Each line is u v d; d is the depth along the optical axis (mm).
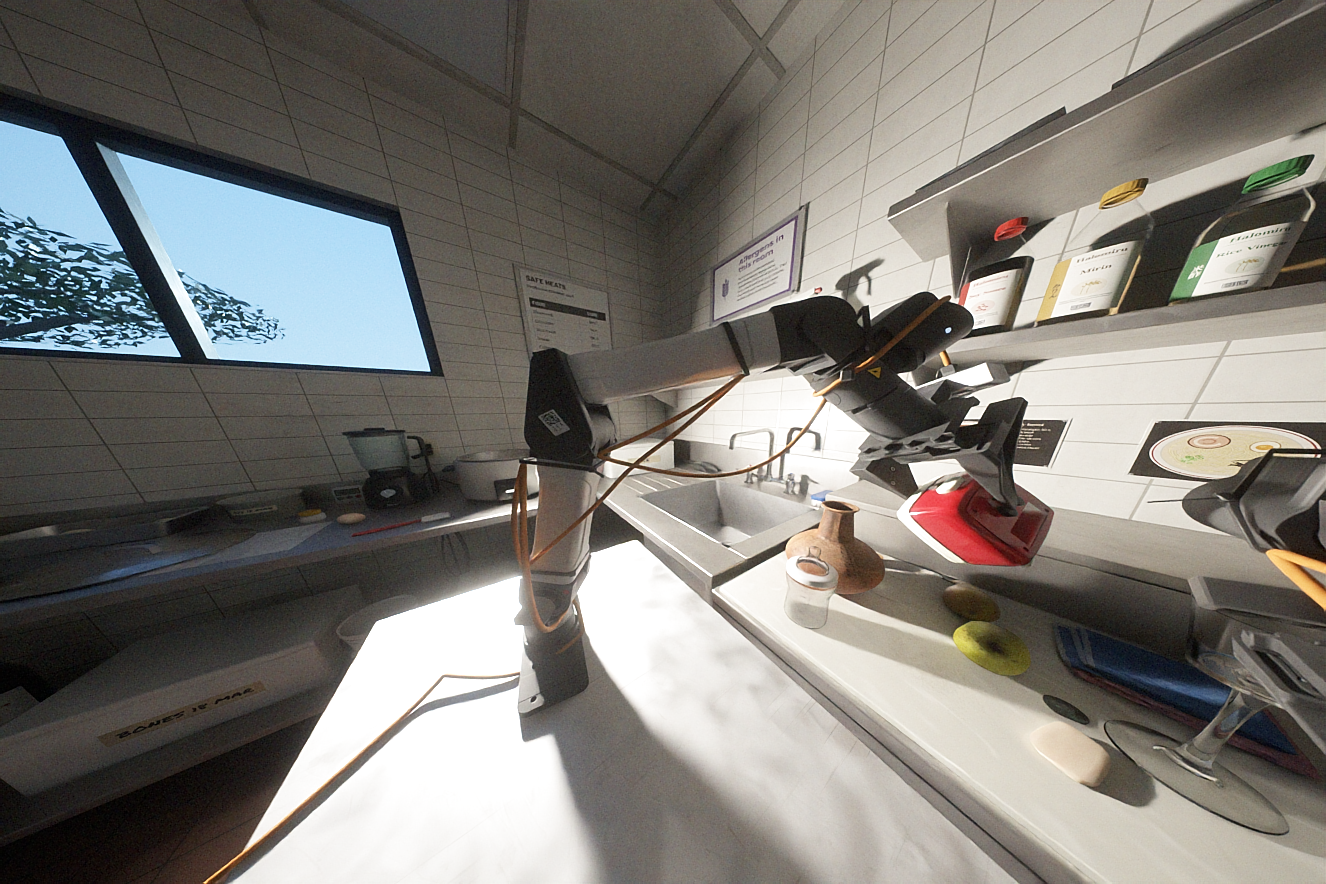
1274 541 134
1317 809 211
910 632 383
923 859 174
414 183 953
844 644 365
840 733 242
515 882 167
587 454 244
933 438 208
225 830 617
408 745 237
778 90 869
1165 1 408
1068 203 477
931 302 212
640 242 1455
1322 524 123
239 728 680
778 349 212
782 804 199
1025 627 389
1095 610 392
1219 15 383
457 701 273
